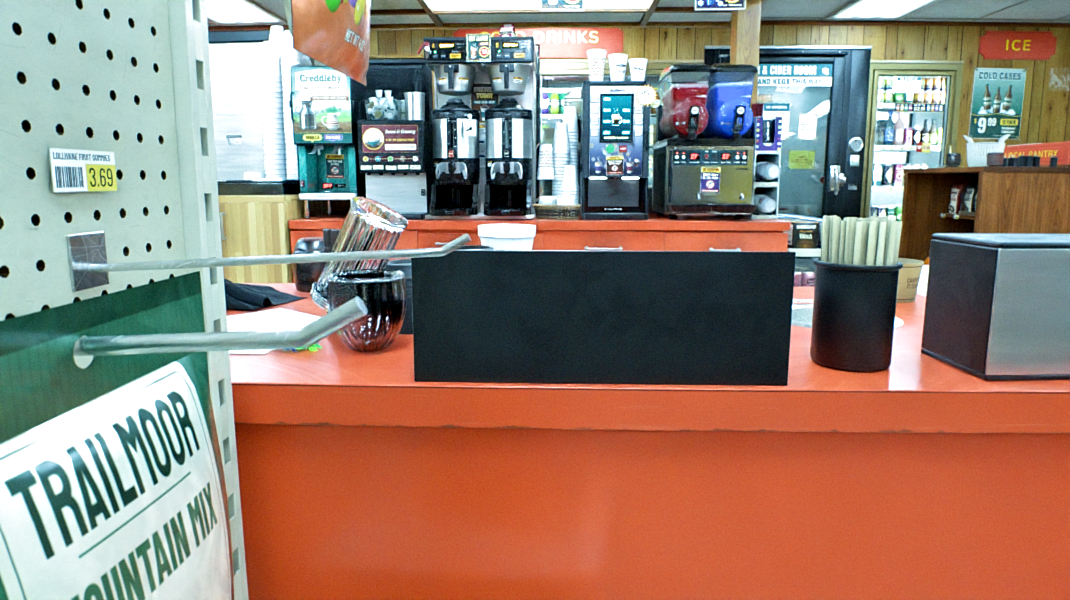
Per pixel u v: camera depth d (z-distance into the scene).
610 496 0.631
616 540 0.638
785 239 3.106
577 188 3.377
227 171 3.762
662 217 3.458
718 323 0.592
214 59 3.669
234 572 0.577
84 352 0.176
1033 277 0.594
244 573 0.583
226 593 0.227
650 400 0.595
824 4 4.793
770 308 0.588
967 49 5.264
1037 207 3.722
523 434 0.625
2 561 0.142
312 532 0.649
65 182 0.377
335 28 0.346
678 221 3.108
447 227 3.138
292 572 0.657
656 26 4.171
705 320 0.592
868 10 4.908
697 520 0.632
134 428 0.189
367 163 3.231
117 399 0.189
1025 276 0.593
